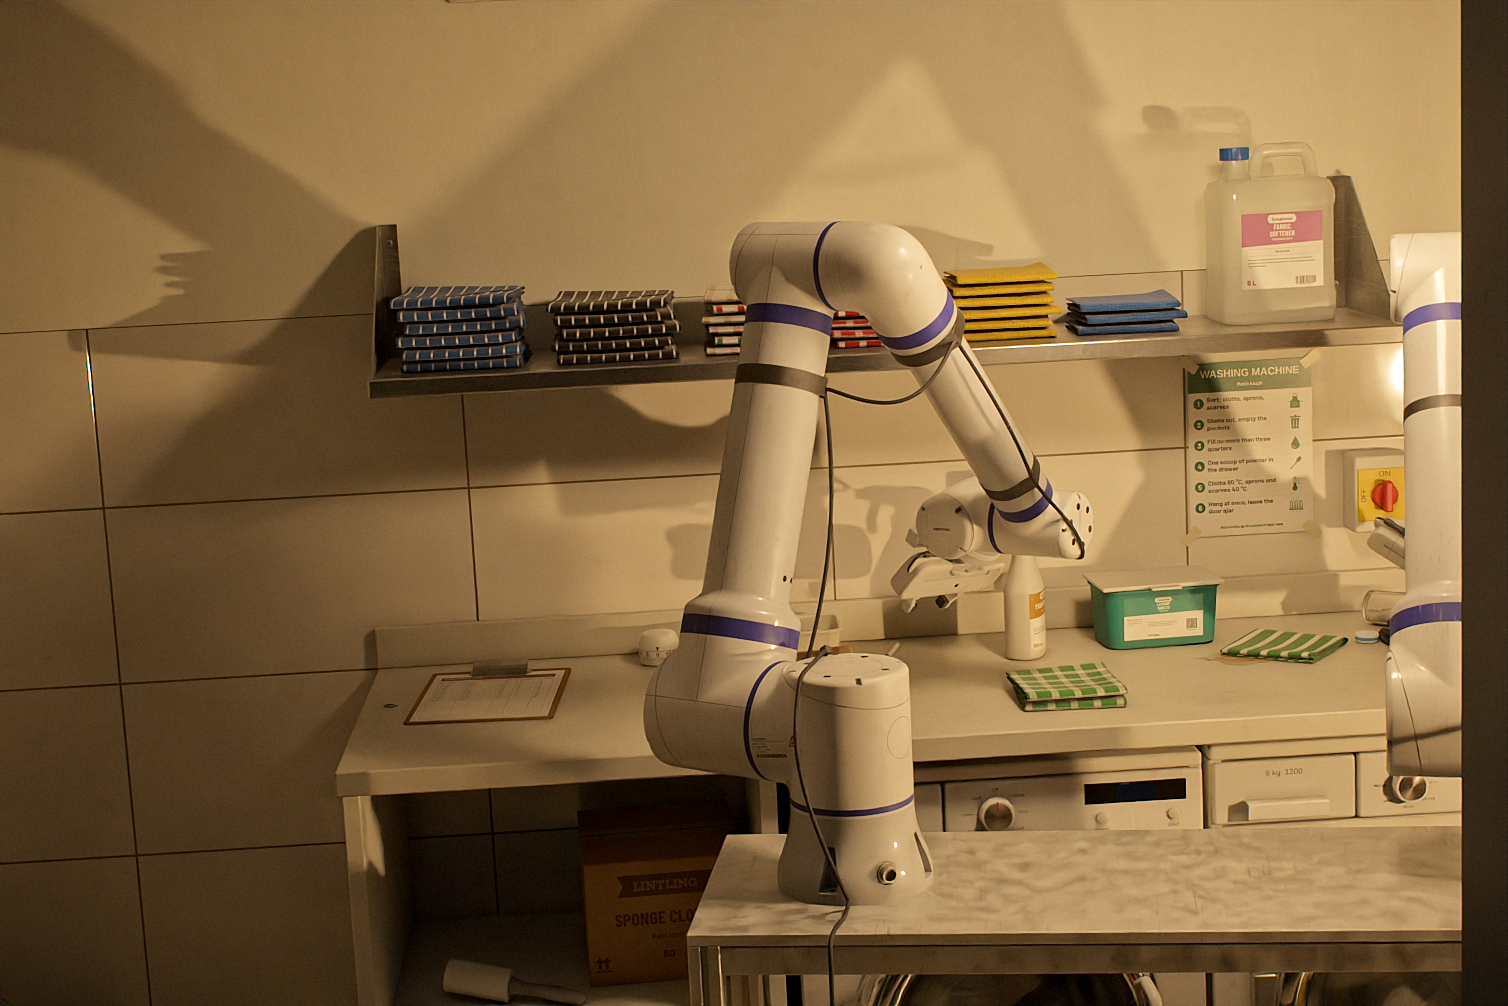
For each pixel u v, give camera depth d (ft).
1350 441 13.565
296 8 12.896
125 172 12.990
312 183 13.049
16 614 13.350
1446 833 10.580
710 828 12.966
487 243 13.147
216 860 13.632
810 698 10.011
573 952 13.091
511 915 13.729
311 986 13.781
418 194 13.086
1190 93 13.204
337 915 13.720
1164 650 12.975
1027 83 13.152
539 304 13.215
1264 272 12.697
